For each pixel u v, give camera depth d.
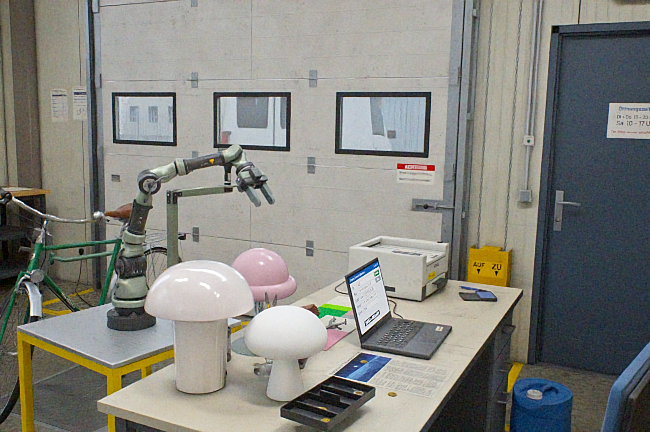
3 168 5.976
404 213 4.196
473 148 4.022
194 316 1.598
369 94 4.199
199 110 4.838
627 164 3.685
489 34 3.822
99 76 5.223
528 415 2.745
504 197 3.973
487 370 2.565
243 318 4.835
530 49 3.799
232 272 1.715
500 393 2.782
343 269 4.449
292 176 4.543
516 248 3.978
